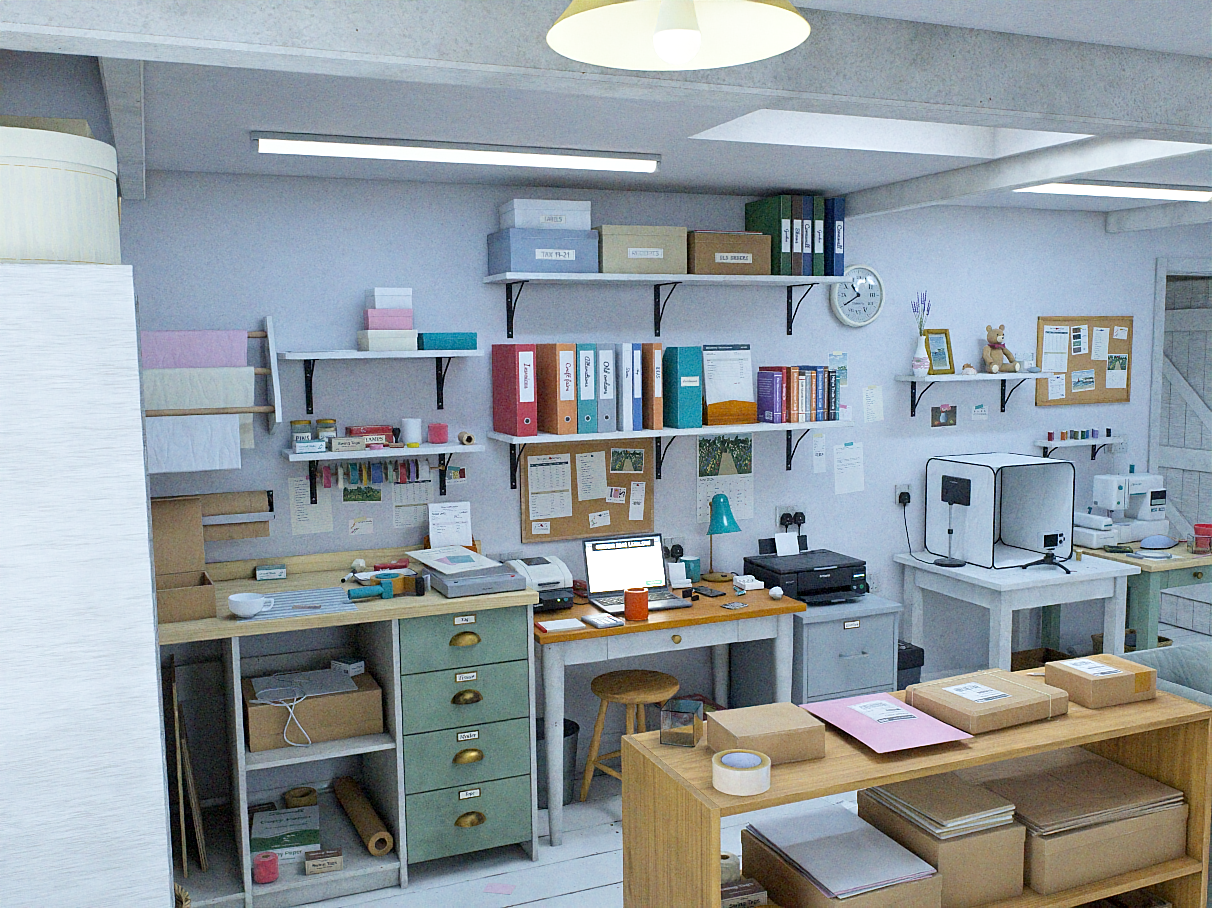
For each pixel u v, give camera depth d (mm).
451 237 3903
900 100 1971
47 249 1548
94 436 1546
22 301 1495
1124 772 2686
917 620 4736
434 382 3930
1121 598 4464
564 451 4133
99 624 1573
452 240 3905
